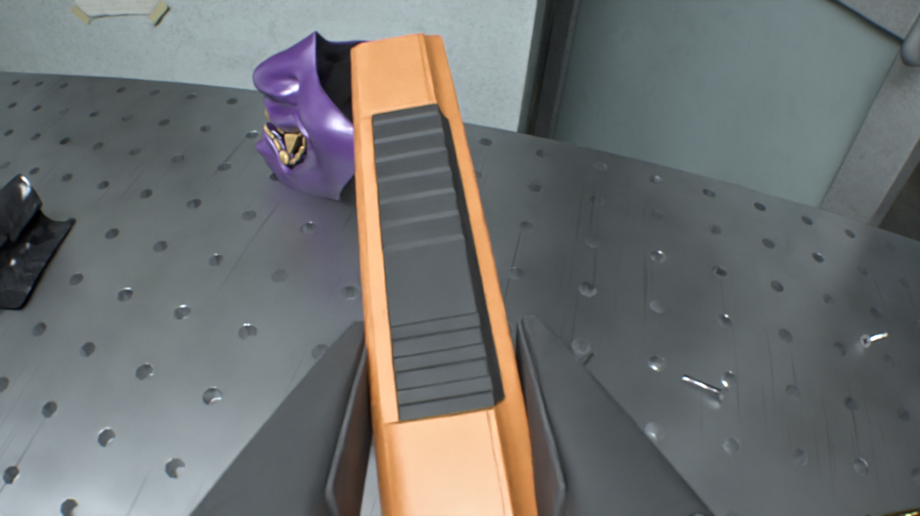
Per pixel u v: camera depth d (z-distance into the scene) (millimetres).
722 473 310
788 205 491
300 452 89
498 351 123
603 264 421
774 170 698
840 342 381
